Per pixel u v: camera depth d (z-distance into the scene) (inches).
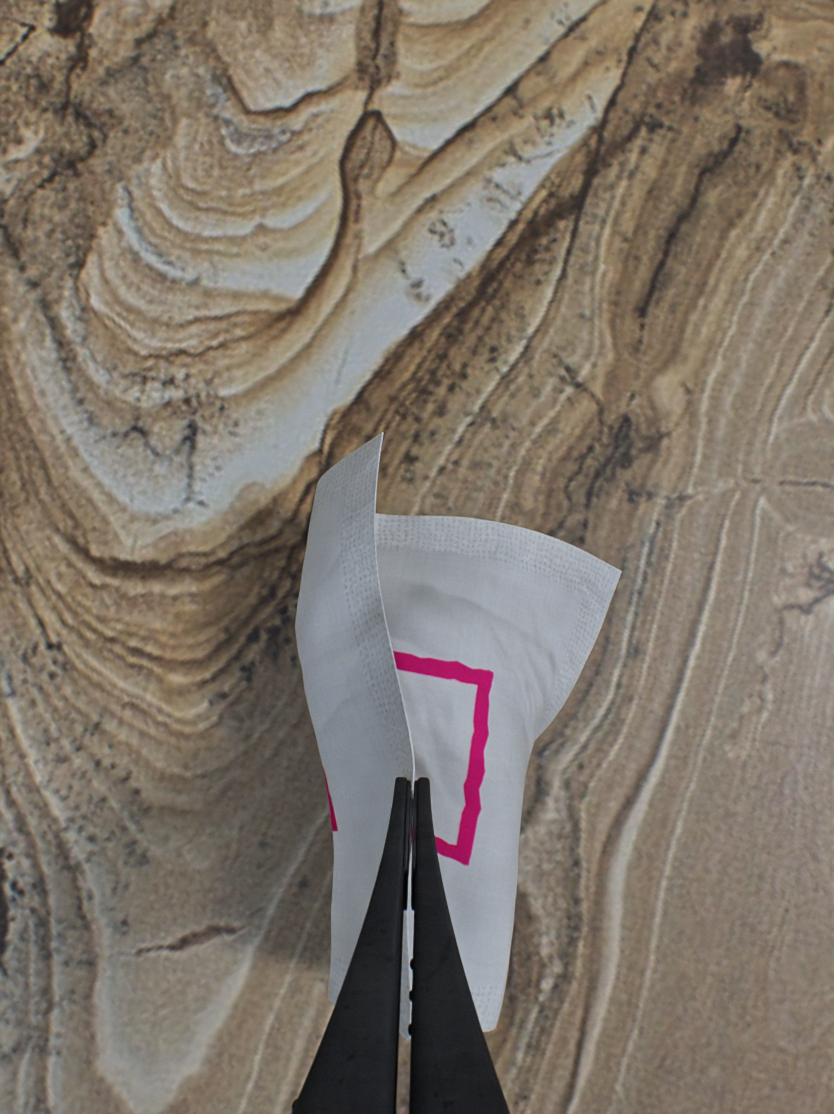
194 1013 15.28
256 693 15.74
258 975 15.33
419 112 16.65
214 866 15.49
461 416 16.17
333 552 12.98
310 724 15.70
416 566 14.16
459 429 16.15
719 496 16.05
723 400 16.20
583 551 15.50
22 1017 15.27
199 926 15.40
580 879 15.48
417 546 14.40
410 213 16.49
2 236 16.44
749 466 16.09
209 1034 15.25
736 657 15.80
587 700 15.74
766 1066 15.22
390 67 16.73
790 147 16.60
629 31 16.79
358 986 8.55
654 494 16.05
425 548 14.36
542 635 14.74
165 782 15.61
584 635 15.54
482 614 13.98
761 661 15.80
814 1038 15.26
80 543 15.96
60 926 15.40
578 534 15.99
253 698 15.73
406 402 16.19
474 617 13.89
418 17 16.81
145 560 15.94
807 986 15.33
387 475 16.07
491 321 16.32
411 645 13.45
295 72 16.72
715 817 15.57
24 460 16.09
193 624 15.84
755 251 16.43
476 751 13.63
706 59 16.75
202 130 16.62
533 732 14.52
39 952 15.36
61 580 15.91
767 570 15.93
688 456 16.11
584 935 15.40
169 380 16.22
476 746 13.63
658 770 15.63
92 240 16.44
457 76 16.71
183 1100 15.16
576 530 15.99
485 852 13.86
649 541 15.98
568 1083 15.19
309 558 13.49
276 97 16.68
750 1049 15.24
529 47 16.76
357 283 16.37
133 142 16.60
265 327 16.30
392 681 11.76
